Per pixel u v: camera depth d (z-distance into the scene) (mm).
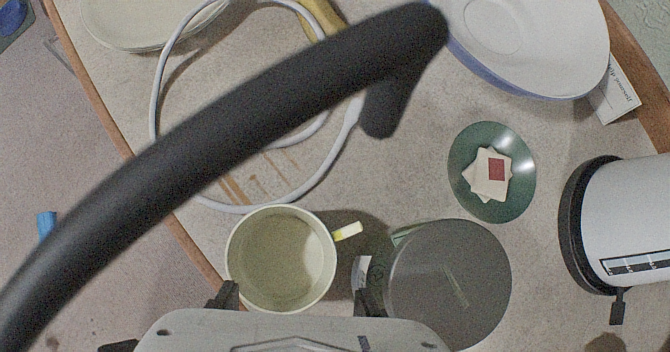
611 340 415
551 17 444
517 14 455
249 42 406
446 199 409
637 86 452
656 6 361
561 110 457
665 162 301
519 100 448
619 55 450
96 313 1102
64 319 1072
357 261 339
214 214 369
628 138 474
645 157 349
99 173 1188
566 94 374
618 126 474
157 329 110
